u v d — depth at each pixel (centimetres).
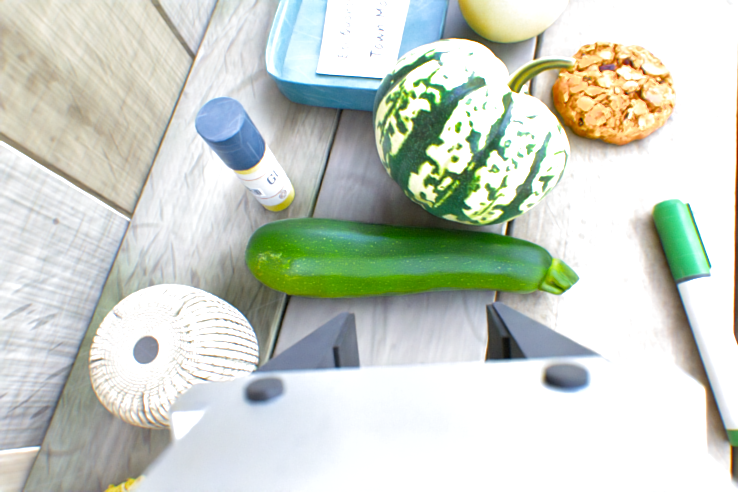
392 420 5.9
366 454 5.3
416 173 24.9
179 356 24.2
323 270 27.6
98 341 25.1
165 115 39.3
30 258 29.4
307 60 38.3
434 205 26.3
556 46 35.7
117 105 34.0
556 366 6.6
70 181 32.4
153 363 24.3
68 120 30.3
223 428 6.2
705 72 33.3
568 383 6.2
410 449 5.3
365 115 36.2
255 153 27.5
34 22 26.9
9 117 26.5
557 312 29.7
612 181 31.8
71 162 31.1
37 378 31.5
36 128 28.2
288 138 36.5
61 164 30.3
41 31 27.4
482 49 26.3
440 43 25.6
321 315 31.8
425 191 25.5
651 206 30.9
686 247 28.0
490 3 31.5
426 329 30.5
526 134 23.5
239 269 33.7
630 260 30.0
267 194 31.8
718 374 26.0
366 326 31.1
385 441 5.5
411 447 5.3
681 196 30.8
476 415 5.9
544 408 5.9
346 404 6.5
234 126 25.2
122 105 34.5
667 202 29.1
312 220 29.0
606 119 31.7
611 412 5.6
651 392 7.8
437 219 32.8
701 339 26.9
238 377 7.8
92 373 24.7
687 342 28.1
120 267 35.1
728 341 26.2
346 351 14.2
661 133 32.4
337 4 39.2
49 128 29.0
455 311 30.6
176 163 37.3
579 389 6.2
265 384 7.0
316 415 6.3
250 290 33.0
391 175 27.7
